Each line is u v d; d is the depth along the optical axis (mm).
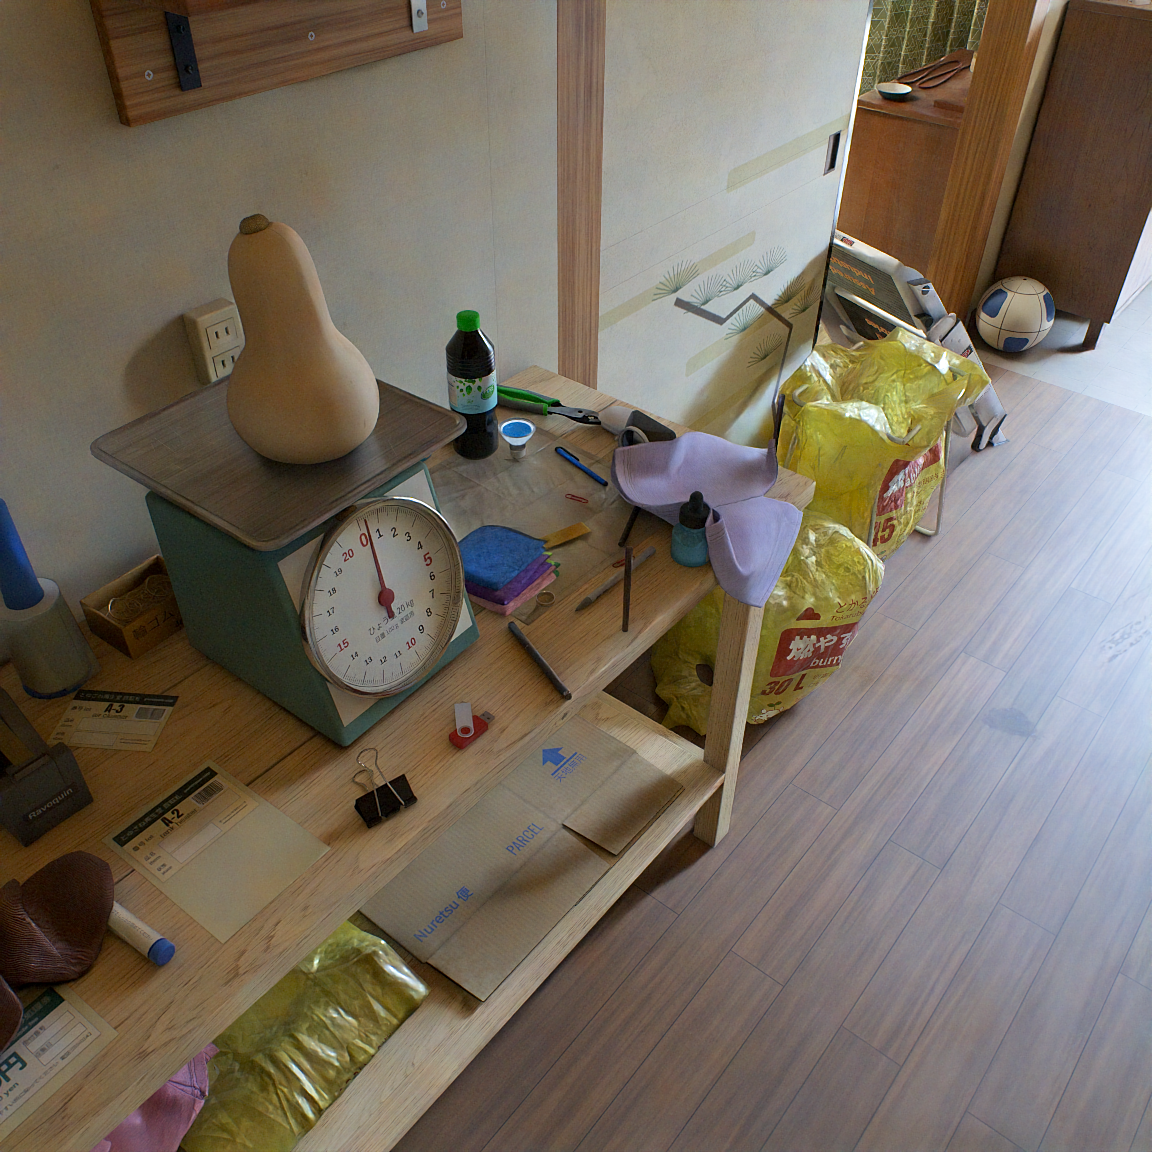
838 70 2135
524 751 1081
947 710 2143
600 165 1607
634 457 1382
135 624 1131
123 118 1002
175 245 1109
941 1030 1630
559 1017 1640
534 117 1451
